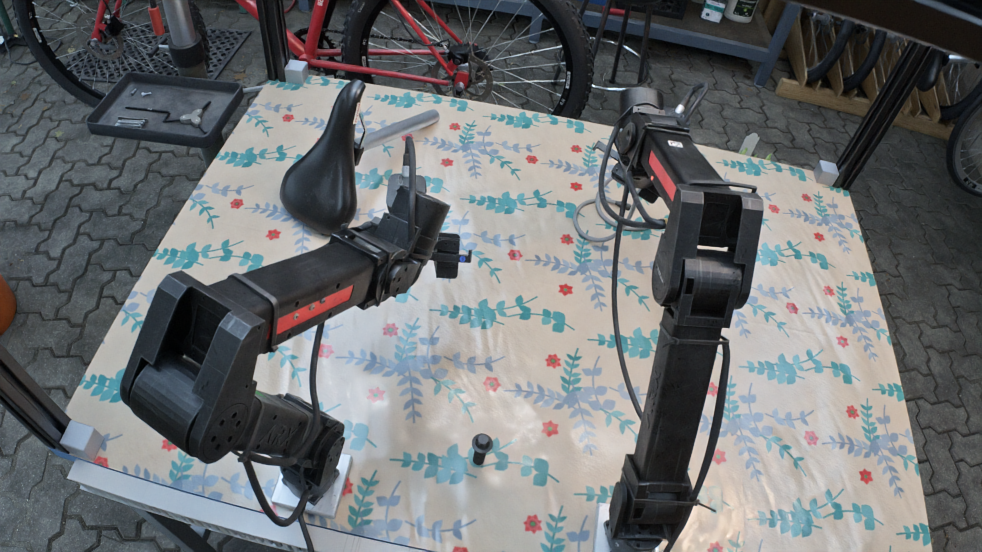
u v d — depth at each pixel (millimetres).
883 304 2122
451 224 1072
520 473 810
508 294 992
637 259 1065
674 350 604
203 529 1237
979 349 2035
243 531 725
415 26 1447
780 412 902
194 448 413
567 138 1250
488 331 945
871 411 916
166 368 430
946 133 2863
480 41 2895
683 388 616
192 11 1522
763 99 2866
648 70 2510
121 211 2043
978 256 2362
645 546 692
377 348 907
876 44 2488
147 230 1997
